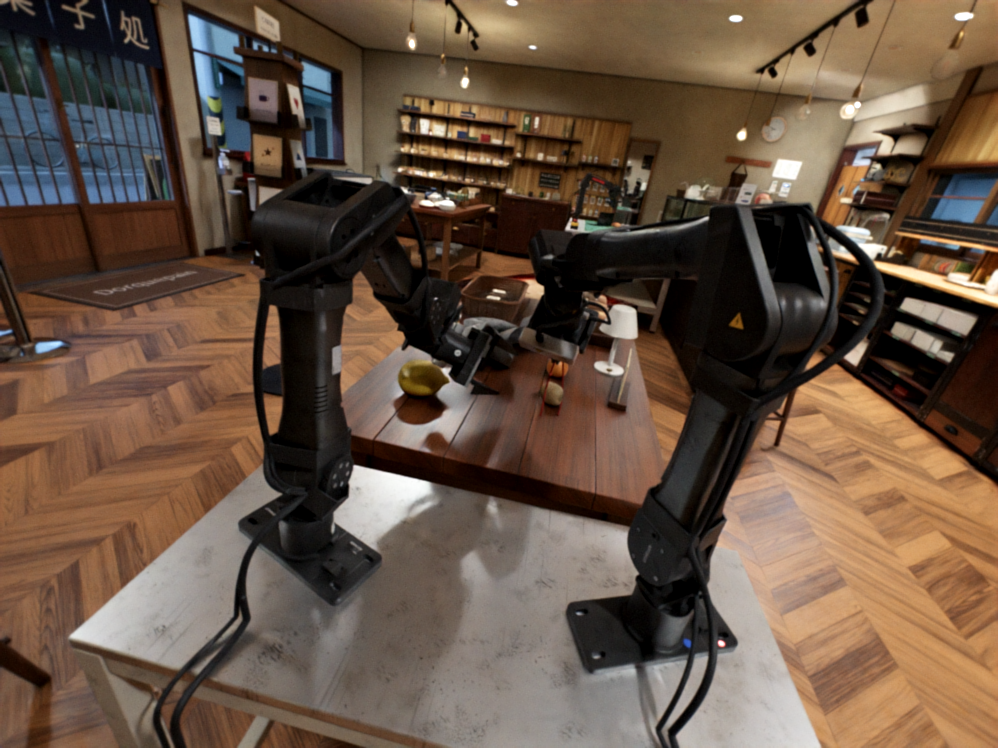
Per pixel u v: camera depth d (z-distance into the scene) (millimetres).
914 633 1358
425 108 6228
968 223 3189
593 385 1003
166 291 3206
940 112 3969
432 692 405
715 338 341
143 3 3210
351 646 433
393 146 6549
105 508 1388
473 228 6326
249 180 3954
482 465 681
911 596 1493
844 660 1244
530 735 384
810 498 1929
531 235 6153
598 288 579
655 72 5229
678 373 3071
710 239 339
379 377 902
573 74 5720
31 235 2955
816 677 1188
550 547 581
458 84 6042
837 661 1238
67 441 1643
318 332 417
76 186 3128
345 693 395
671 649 457
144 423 1799
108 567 1209
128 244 3562
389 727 376
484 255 6179
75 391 1939
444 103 6151
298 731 930
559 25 4084
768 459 2182
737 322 322
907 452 2443
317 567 497
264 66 1645
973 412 2449
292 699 385
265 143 1746
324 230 373
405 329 678
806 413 2741
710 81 5278
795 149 5549
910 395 2985
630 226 514
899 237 4162
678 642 465
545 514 637
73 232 3194
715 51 4183
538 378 998
